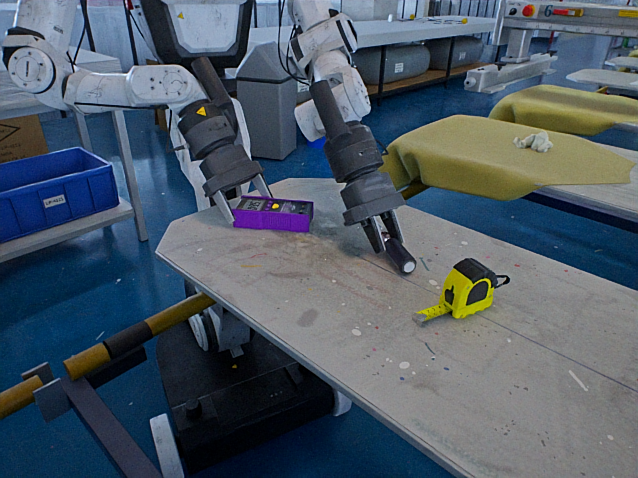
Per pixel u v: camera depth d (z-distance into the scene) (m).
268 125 3.429
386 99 5.521
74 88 0.805
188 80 0.775
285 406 1.300
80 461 1.325
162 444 1.172
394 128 4.432
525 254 0.768
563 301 0.655
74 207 2.163
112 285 2.081
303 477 1.300
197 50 0.932
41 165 2.323
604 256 2.414
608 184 1.052
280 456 1.356
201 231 0.809
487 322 0.610
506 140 1.328
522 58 1.875
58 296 2.000
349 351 0.556
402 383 0.514
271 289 0.663
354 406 1.522
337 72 0.793
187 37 0.906
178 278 2.142
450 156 1.181
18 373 1.610
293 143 3.723
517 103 1.751
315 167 3.456
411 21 6.177
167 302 1.983
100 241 2.421
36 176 2.324
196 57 0.943
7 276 2.122
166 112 1.070
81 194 2.166
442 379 0.521
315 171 3.384
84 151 2.382
